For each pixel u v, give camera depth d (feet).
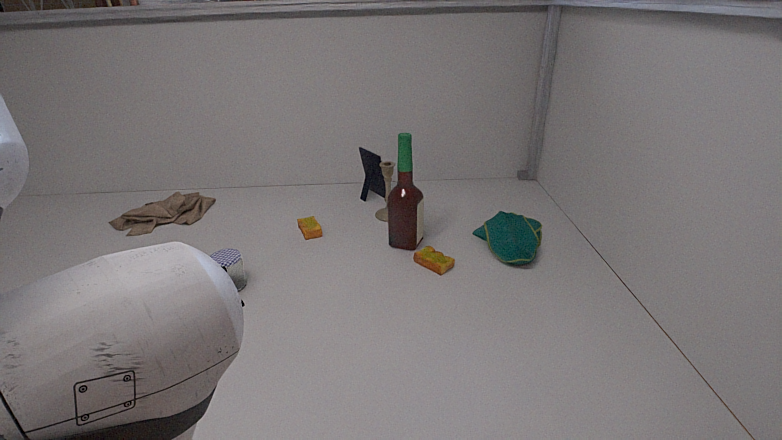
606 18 3.053
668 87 2.418
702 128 2.169
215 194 4.509
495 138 4.484
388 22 3.894
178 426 0.808
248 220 3.960
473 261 3.263
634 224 2.815
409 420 2.057
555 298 2.845
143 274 0.780
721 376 2.098
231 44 3.941
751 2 1.754
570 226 3.705
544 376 2.270
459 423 2.035
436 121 4.373
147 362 0.725
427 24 3.913
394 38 3.964
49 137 4.313
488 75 4.160
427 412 2.094
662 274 2.541
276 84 4.136
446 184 4.585
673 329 2.455
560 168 3.981
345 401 2.164
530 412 2.077
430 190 4.456
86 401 0.664
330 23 3.882
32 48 3.889
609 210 3.129
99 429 0.681
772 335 1.802
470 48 4.030
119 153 4.426
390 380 2.275
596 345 2.457
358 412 2.104
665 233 2.499
